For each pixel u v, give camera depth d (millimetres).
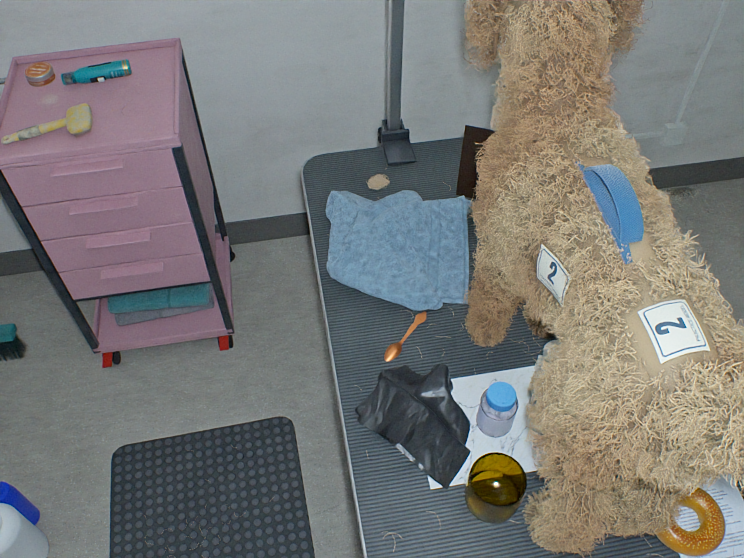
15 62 1677
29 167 1482
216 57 1839
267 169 2175
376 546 935
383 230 1222
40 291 2284
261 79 1917
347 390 1089
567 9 763
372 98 2033
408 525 953
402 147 1441
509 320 1077
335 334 1156
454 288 1209
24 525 1621
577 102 783
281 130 2066
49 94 1616
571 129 777
